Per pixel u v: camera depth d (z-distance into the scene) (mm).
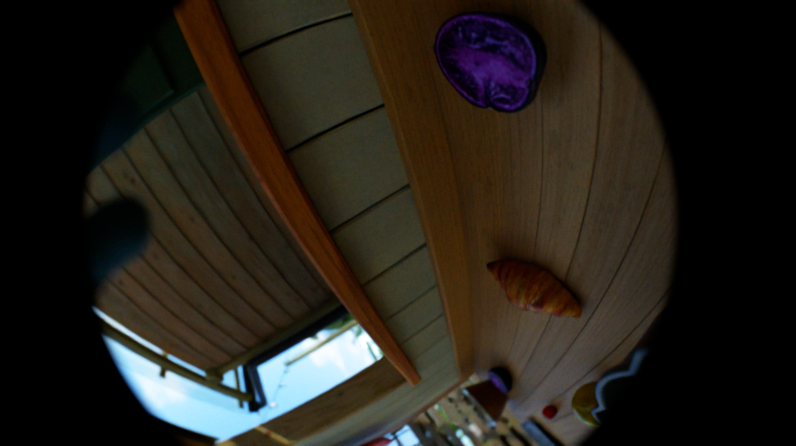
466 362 672
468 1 140
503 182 237
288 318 1278
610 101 102
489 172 247
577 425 290
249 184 911
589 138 129
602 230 151
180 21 104
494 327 436
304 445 502
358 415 536
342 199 263
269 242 1056
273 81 180
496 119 198
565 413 316
